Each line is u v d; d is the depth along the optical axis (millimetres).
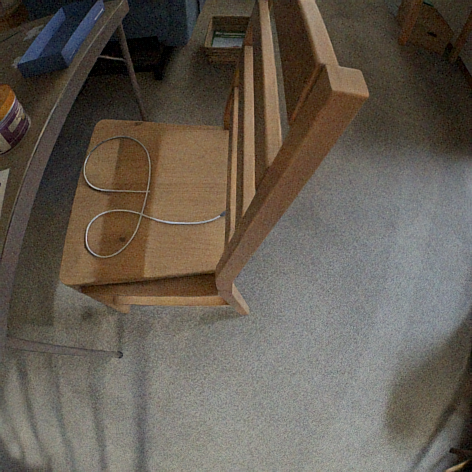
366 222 1177
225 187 706
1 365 922
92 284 630
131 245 654
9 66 538
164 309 1046
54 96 481
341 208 1196
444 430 859
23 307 1020
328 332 1027
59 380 930
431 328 1023
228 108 699
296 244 1140
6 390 885
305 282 1090
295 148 222
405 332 1021
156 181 710
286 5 246
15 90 498
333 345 1010
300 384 962
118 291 657
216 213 683
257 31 389
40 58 469
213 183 710
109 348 988
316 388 956
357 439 878
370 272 1105
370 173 1260
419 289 1081
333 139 204
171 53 1491
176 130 764
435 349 992
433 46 1648
